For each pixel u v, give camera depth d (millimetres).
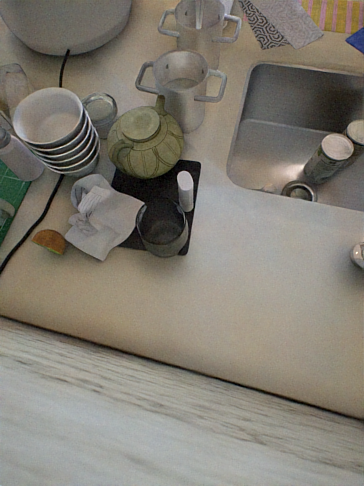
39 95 420
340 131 746
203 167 514
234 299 430
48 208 495
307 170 697
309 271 439
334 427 296
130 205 459
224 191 495
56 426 140
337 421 330
